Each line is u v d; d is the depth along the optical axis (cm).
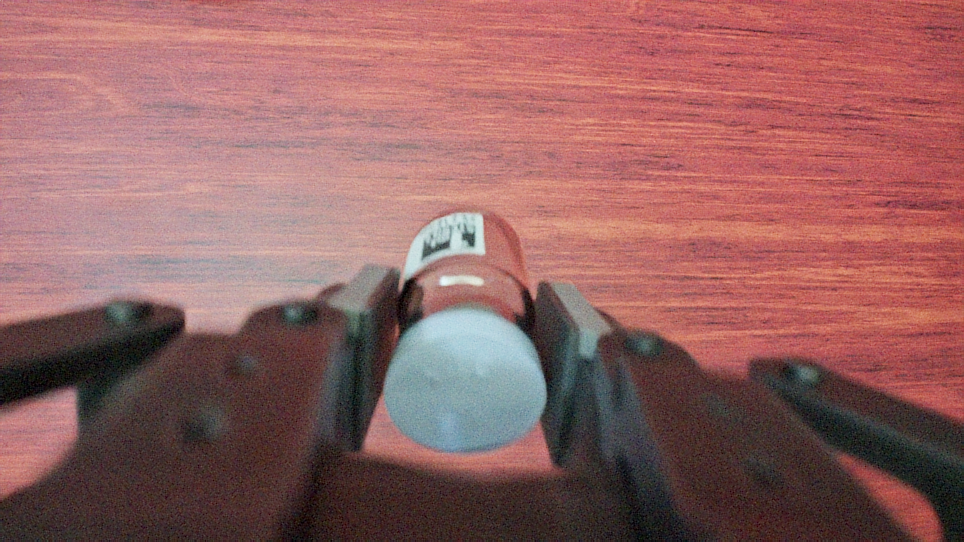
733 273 32.2
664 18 33.2
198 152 29.3
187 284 28.6
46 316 5.7
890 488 32.2
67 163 28.4
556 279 31.0
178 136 29.2
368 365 7.9
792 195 33.2
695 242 32.1
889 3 35.3
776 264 32.6
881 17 35.1
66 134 28.5
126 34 29.4
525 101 31.7
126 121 29.0
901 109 34.7
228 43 30.0
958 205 34.5
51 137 28.4
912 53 35.2
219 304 28.7
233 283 28.9
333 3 30.9
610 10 32.9
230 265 28.9
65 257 28.0
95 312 6.0
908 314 33.4
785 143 33.4
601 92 32.3
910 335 33.3
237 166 29.4
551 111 31.8
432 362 8.6
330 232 29.7
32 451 27.0
